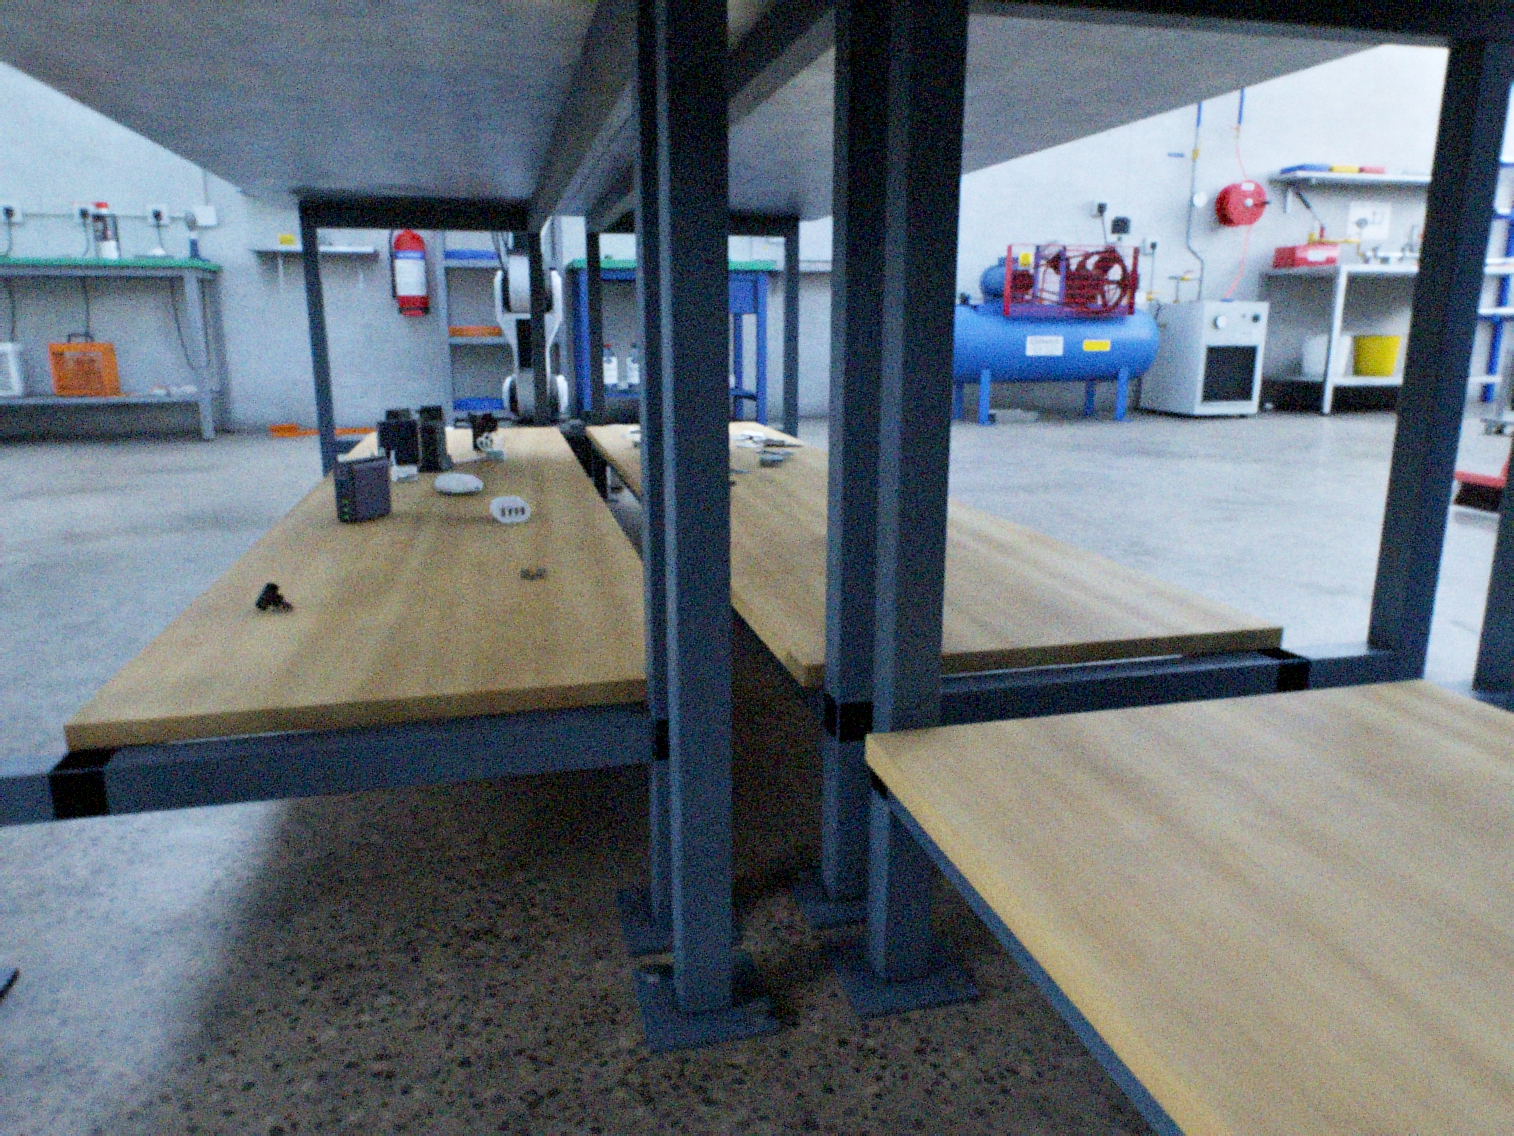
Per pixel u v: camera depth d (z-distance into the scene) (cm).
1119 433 498.0
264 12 101.1
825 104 144.1
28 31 107.8
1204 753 74.4
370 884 99.3
